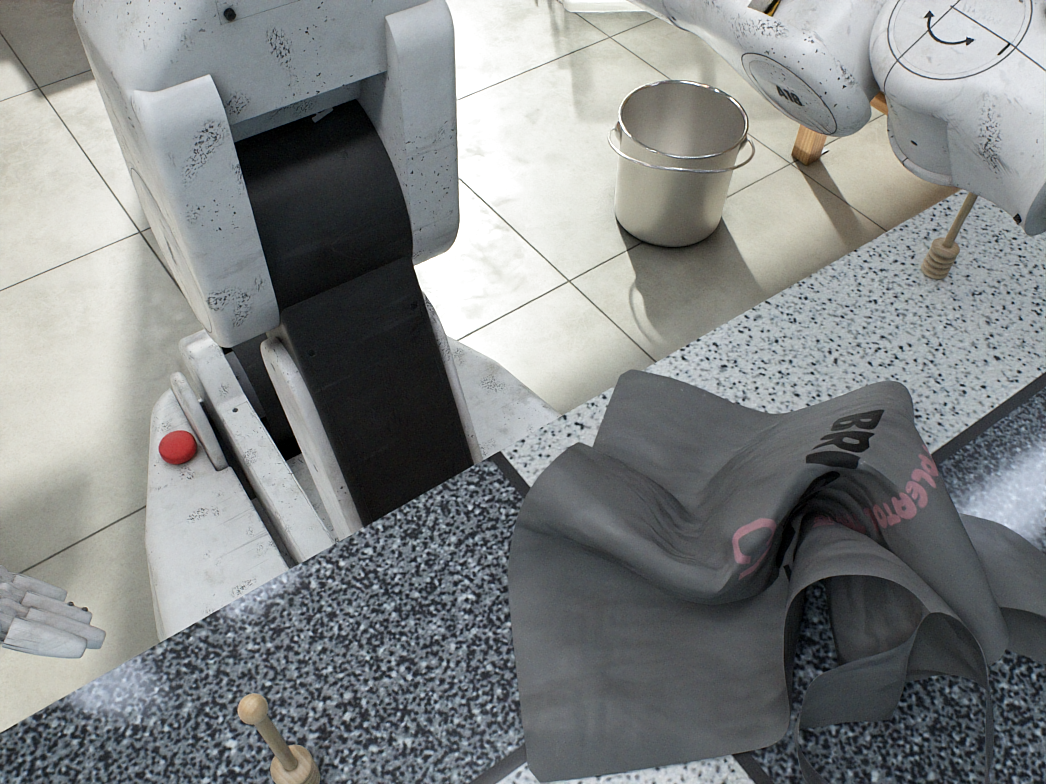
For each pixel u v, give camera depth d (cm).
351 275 66.5
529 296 170.4
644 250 178.2
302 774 44.1
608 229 181.8
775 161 195.5
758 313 66.5
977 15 40.6
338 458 72.2
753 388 62.3
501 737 47.9
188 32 47.6
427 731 48.0
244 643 50.8
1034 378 63.1
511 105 206.7
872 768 47.1
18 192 186.9
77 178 189.7
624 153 169.0
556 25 227.3
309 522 89.9
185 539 96.0
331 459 72.5
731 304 169.7
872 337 65.2
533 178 191.1
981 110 40.3
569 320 166.8
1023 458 59.0
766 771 46.9
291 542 90.0
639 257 177.0
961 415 61.1
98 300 168.6
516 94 209.3
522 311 168.0
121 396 155.1
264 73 52.3
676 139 183.4
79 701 48.7
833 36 45.5
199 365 99.0
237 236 57.8
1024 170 40.2
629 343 163.5
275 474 93.3
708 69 216.3
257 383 100.2
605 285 172.3
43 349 161.3
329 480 73.3
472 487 57.2
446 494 56.9
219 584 92.9
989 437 60.0
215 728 48.0
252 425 97.0
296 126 62.4
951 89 40.6
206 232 56.2
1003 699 49.3
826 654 50.8
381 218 64.7
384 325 69.7
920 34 41.6
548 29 226.2
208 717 48.3
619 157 173.0
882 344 64.8
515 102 207.4
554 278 173.3
